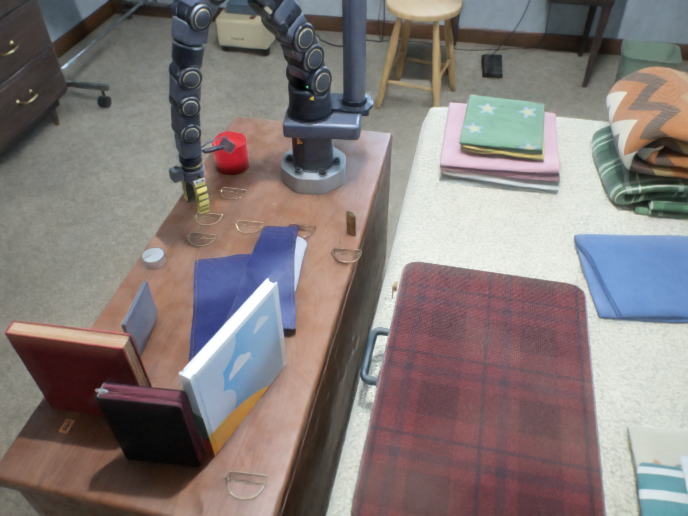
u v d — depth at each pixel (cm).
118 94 297.4
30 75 244.4
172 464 96.7
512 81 302.9
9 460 97.7
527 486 73.8
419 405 82.3
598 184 142.1
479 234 130.4
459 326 92.4
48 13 316.4
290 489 98.5
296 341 114.9
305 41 123.9
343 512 86.8
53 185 243.3
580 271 121.9
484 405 82.2
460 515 71.3
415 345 89.8
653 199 132.6
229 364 91.5
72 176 247.8
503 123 145.4
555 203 137.5
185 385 85.0
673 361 105.3
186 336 116.1
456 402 82.6
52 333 90.6
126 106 289.0
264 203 145.8
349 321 137.3
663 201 132.0
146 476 95.5
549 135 147.8
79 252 214.1
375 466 75.9
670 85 133.2
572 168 147.7
